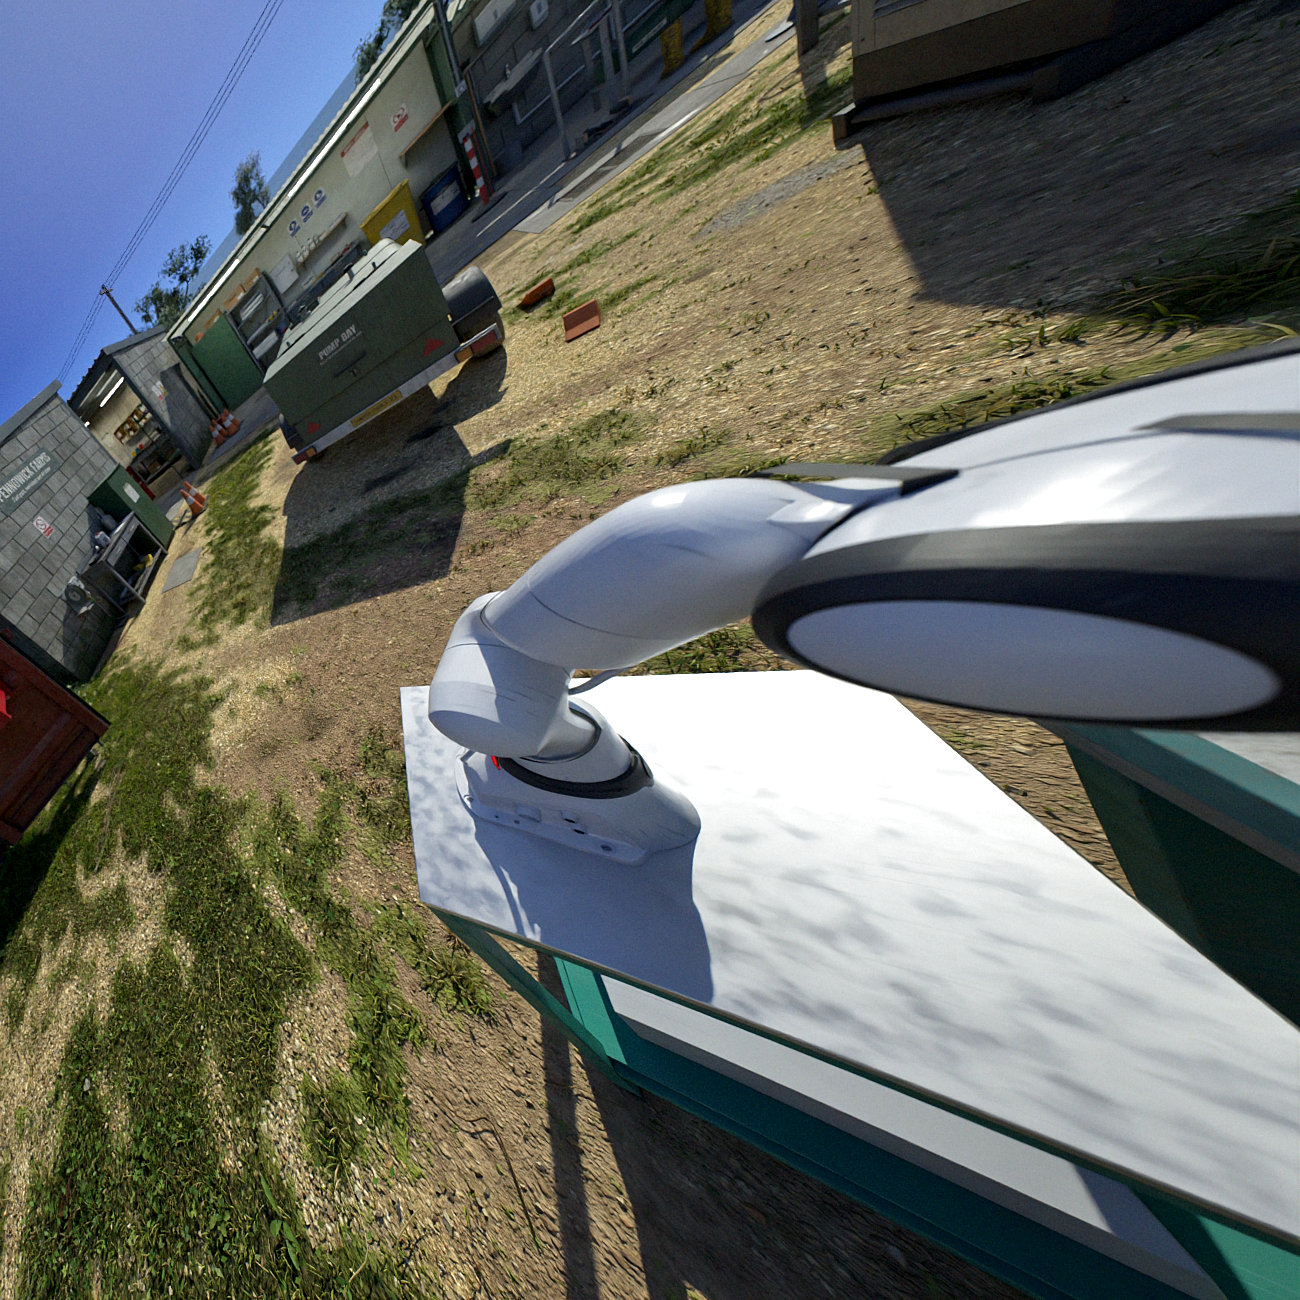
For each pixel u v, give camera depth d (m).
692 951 0.512
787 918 0.496
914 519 0.241
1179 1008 0.408
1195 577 0.192
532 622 0.406
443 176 6.141
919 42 1.993
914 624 0.223
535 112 5.982
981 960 0.444
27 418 5.167
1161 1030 0.406
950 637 0.219
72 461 5.470
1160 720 0.208
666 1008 0.772
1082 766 0.508
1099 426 0.237
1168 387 0.243
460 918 0.650
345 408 2.856
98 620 4.688
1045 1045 0.417
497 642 0.505
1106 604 0.198
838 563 0.241
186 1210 1.178
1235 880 0.516
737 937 0.504
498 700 0.470
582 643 0.384
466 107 5.478
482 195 5.432
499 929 0.606
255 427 6.637
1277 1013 0.397
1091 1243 0.618
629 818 0.553
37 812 2.840
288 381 2.853
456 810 0.716
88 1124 1.474
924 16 1.959
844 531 0.261
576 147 4.704
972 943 0.450
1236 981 0.407
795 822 0.529
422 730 0.838
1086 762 0.500
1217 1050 0.397
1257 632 0.188
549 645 0.406
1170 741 0.412
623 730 0.656
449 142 6.293
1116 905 0.437
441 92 6.078
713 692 0.630
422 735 0.831
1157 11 1.659
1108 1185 0.597
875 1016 0.449
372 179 6.709
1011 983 0.434
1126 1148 0.391
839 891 0.492
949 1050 0.429
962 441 0.274
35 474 4.878
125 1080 1.479
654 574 0.319
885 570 0.228
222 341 8.451
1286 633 0.186
